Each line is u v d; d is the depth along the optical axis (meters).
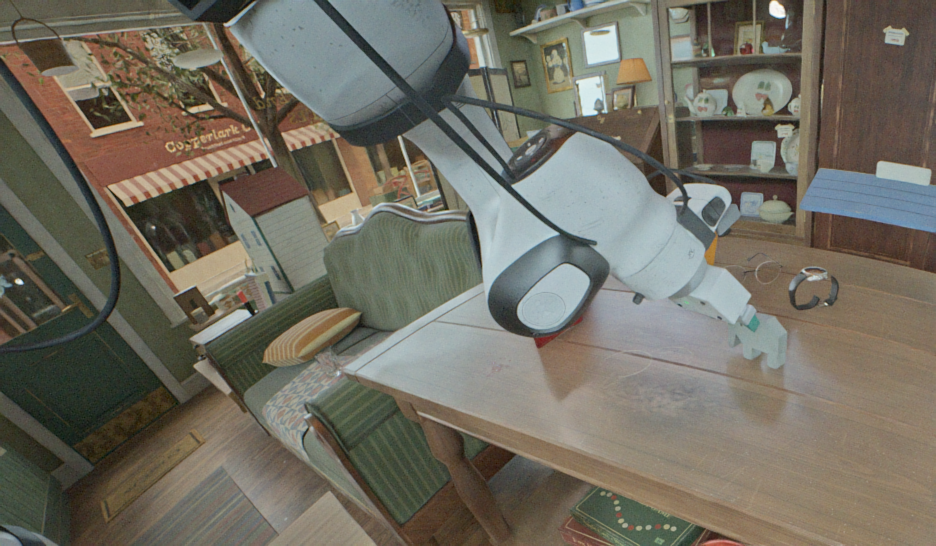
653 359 0.589
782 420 0.498
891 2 1.087
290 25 0.099
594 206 0.284
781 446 0.470
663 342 0.615
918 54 1.202
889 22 1.146
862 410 0.515
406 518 1.029
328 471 1.067
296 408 1.135
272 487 1.529
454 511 1.174
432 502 1.093
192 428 1.950
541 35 3.376
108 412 1.752
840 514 0.413
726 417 0.500
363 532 0.409
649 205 0.318
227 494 1.500
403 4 0.122
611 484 0.595
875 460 0.460
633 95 2.047
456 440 0.849
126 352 1.751
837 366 0.576
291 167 3.251
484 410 0.520
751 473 0.444
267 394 1.237
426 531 1.099
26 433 1.319
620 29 3.185
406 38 0.134
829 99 1.453
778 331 0.530
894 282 0.792
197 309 1.967
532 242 0.291
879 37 1.201
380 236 1.169
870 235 1.854
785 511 0.414
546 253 0.295
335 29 0.111
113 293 0.113
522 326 0.339
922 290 0.774
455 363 0.608
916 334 0.648
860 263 0.856
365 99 0.147
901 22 1.132
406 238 1.133
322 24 0.106
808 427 0.491
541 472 1.549
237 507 1.442
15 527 0.120
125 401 1.839
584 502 1.058
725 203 0.377
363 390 0.796
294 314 1.398
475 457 1.201
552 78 3.762
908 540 0.396
